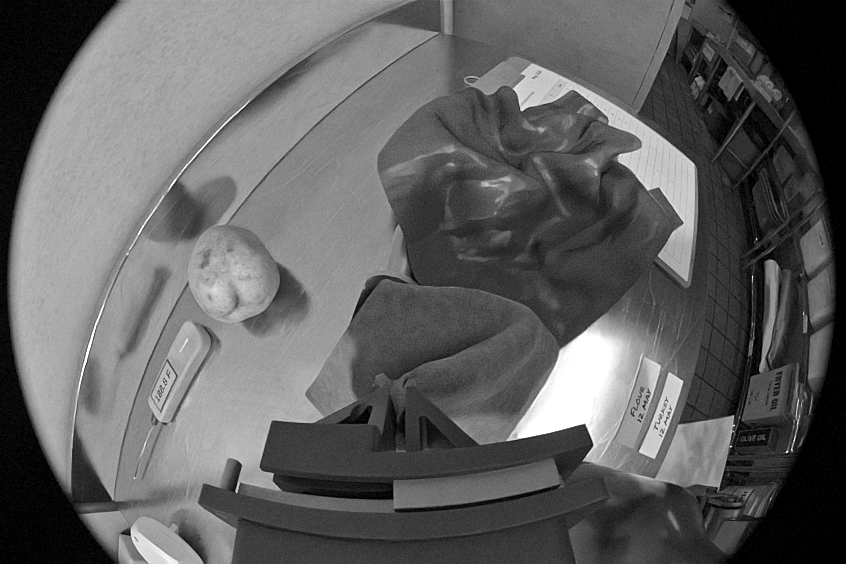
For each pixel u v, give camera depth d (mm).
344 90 317
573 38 341
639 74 318
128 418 196
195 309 241
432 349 191
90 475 115
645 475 170
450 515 53
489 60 355
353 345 190
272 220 269
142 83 113
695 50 1704
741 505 112
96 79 67
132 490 161
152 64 110
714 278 1137
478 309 204
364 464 65
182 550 119
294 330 231
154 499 164
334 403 203
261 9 163
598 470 148
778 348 655
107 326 158
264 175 287
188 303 243
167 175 191
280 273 249
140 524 109
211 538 157
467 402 171
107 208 139
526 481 60
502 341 164
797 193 539
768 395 563
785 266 843
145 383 213
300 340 228
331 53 259
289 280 246
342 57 276
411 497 59
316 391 209
